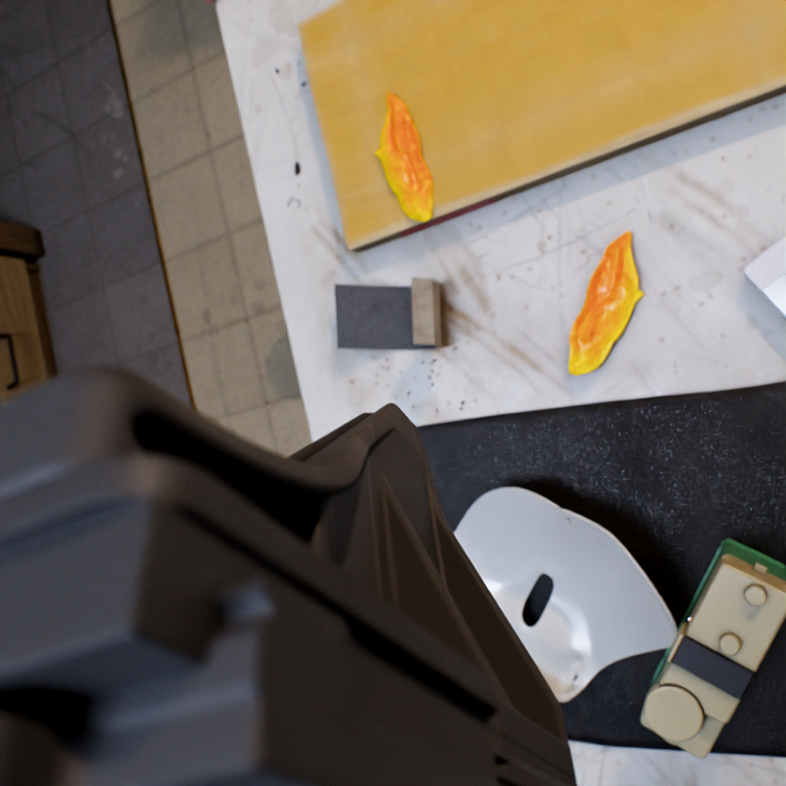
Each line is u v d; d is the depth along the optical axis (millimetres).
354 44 565
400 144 541
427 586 117
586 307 502
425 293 519
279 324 1621
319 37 577
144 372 1793
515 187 514
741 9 451
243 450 64
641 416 495
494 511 511
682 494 485
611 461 504
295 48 605
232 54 632
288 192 612
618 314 495
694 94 463
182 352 1739
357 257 585
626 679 503
